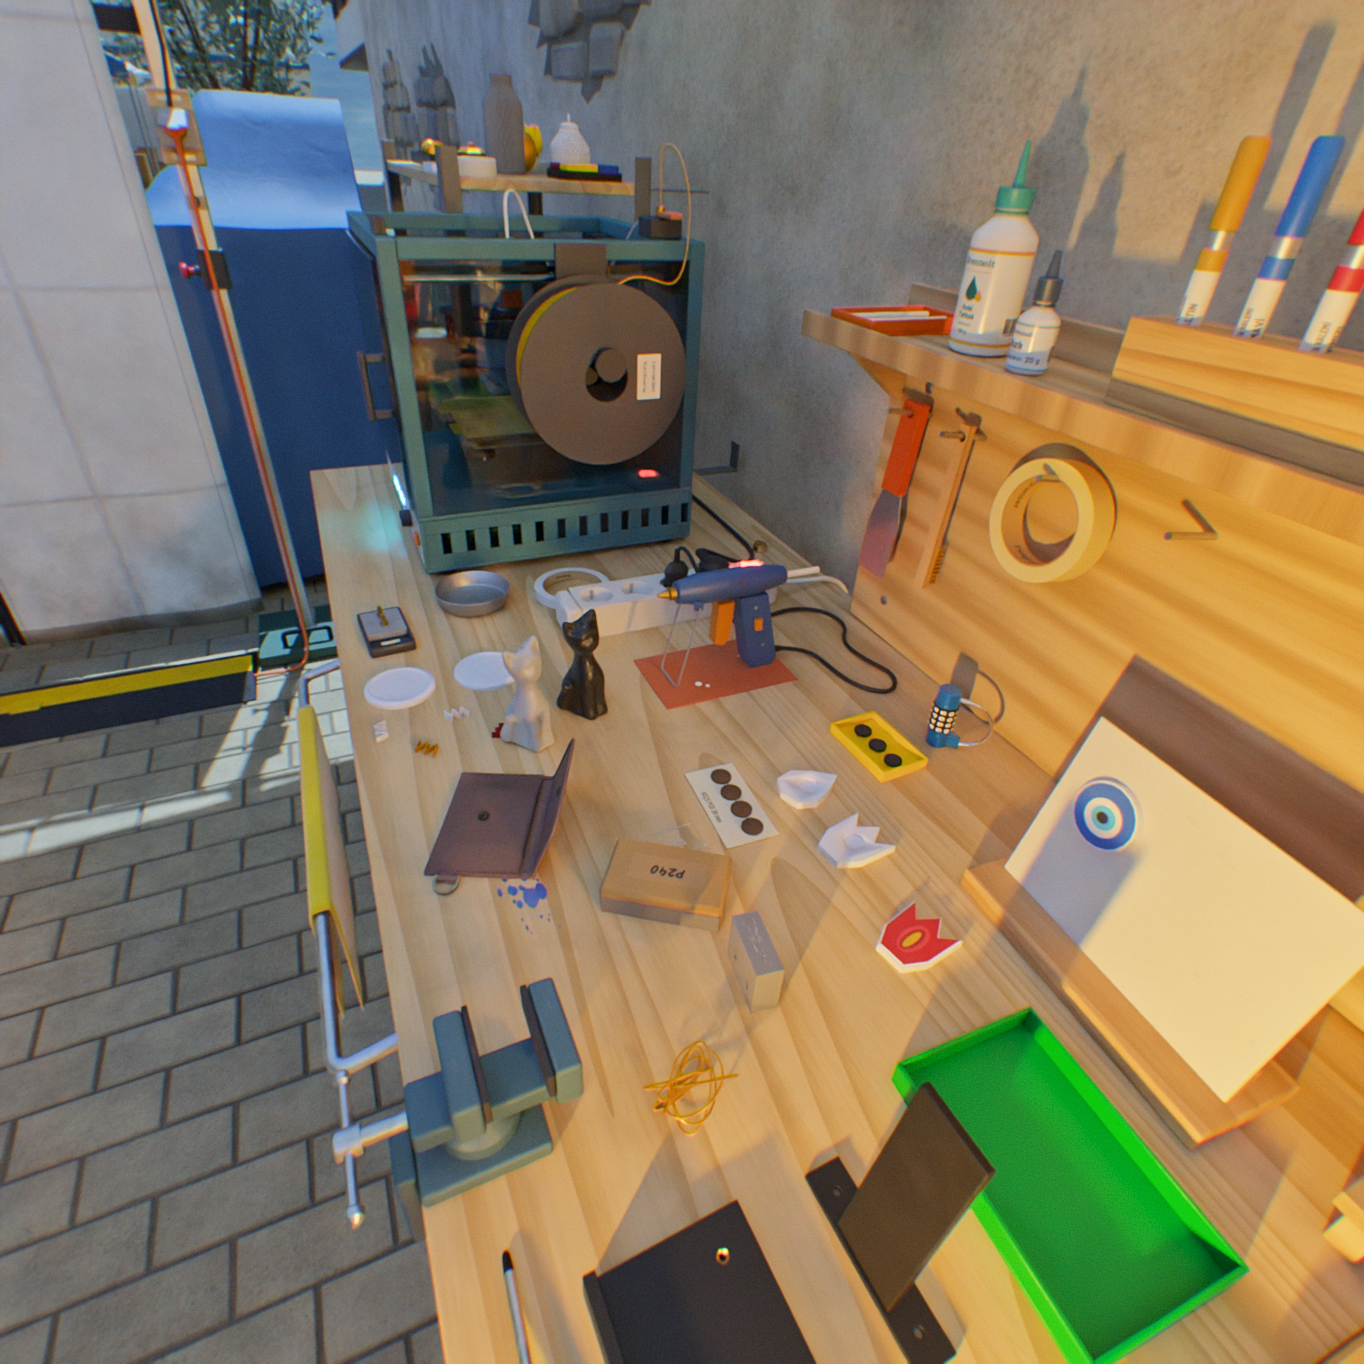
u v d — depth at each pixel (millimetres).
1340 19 565
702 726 794
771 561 1126
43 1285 1006
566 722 788
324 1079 1242
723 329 1507
